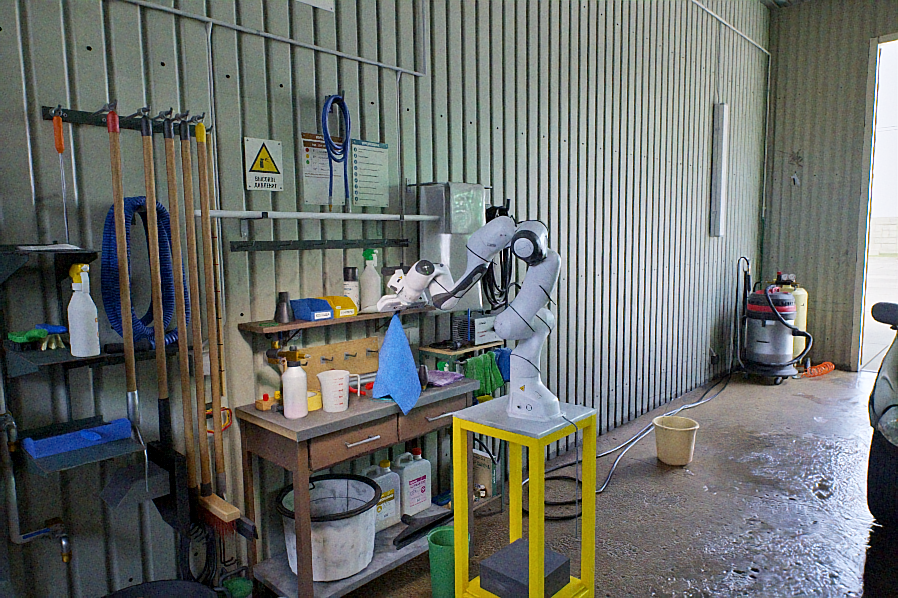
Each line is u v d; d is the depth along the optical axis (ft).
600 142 13.850
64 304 6.237
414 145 9.654
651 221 16.110
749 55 20.691
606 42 13.773
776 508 10.712
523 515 10.583
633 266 15.439
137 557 6.934
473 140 10.673
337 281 8.729
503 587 7.295
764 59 21.865
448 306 7.210
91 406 6.483
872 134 20.189
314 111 8.265
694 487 11.649
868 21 20.023
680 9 16.563
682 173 17.319
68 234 6.043
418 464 9.371
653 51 15.477
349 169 8.756
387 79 9.159
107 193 6.463
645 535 9.814
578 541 9.649
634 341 15.753
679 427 13.320
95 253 5.211
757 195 22.280
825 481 11.845
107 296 6.287
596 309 14.209
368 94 8.919
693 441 12.721
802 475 12.153
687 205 17.691
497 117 11.114
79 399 6.394
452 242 10.002
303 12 8.043
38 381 6.113
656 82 15.723
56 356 5.225
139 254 6.735
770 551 9.271
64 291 6.229
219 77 7.270
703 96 18.022
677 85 16.654
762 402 17.467
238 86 7.462
